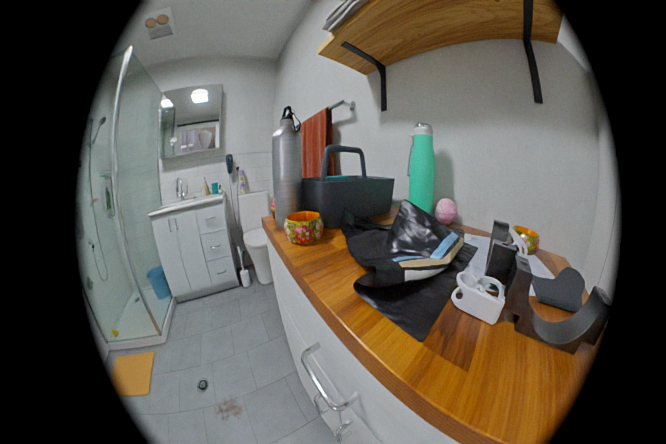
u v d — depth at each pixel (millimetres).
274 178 326
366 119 611
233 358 728
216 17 561
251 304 1235
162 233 784
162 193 955
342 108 715
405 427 91
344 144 743
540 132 166
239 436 321
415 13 221
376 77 529
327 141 769
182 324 768
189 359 557
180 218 911
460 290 152
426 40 304
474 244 265
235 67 1229
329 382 234
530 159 205
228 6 528
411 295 159
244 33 912
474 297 118
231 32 820
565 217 135
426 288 165
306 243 284
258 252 1345
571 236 119
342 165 778
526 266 84
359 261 219
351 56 437
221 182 1457
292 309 327
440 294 152
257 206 1656
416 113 442
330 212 342
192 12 353
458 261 209
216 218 1163
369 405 136
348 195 363
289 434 422
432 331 116
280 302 458
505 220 282
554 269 124
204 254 1109
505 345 76
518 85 181
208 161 1306
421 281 177
